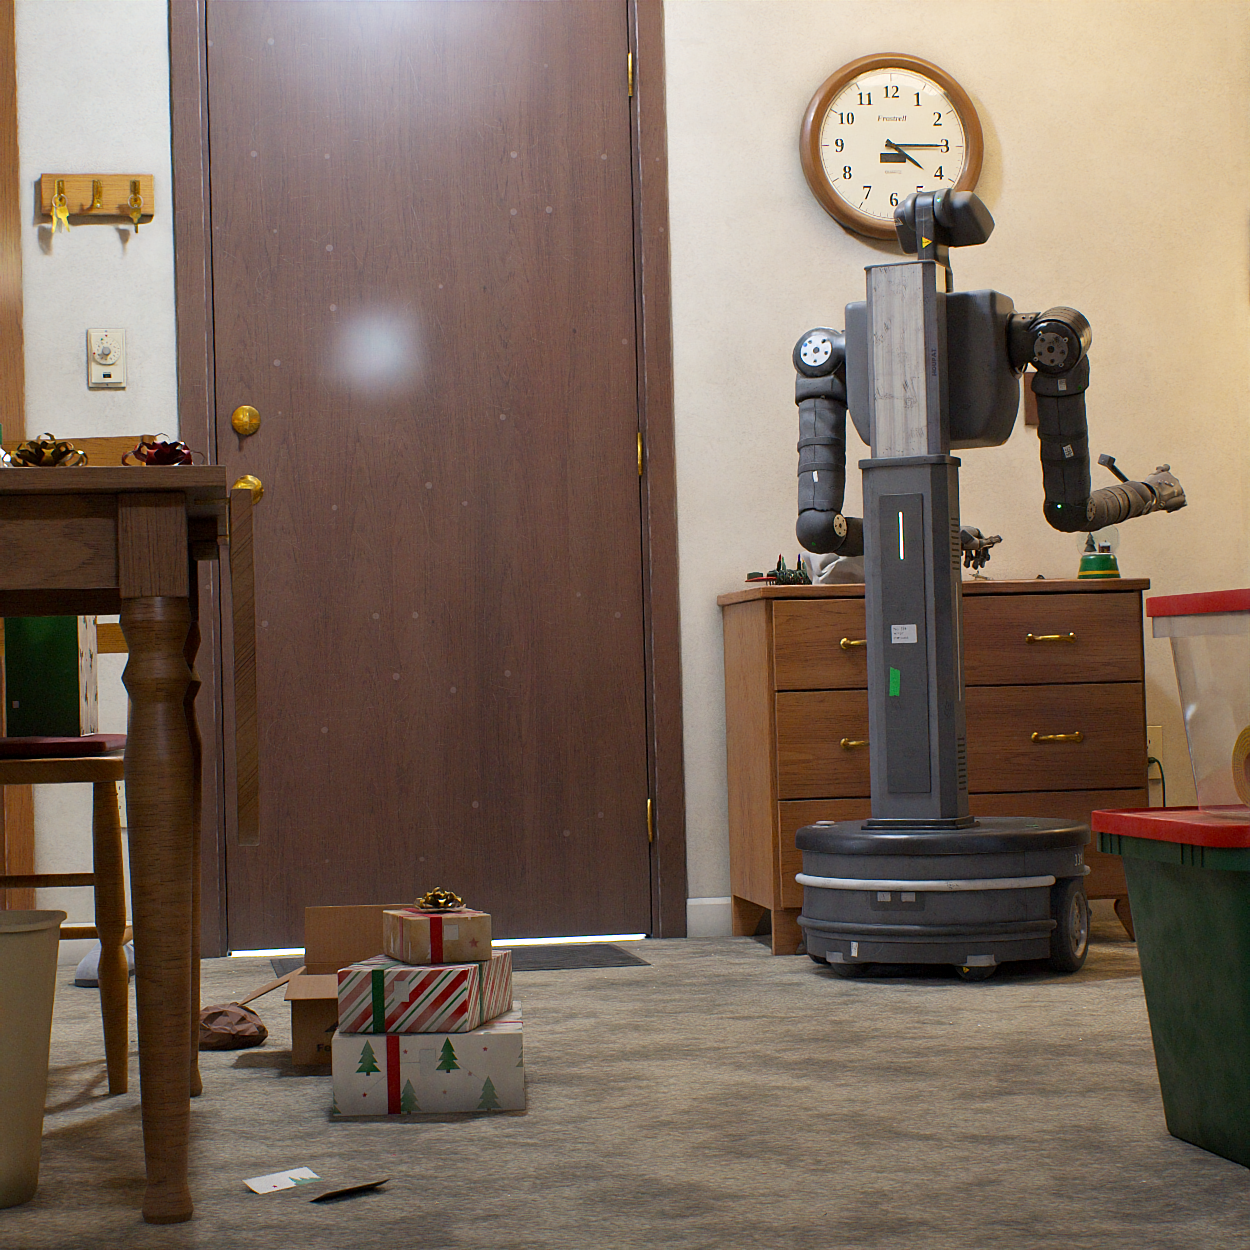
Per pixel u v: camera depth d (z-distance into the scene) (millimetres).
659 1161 2830
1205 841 2644
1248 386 5583
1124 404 5540
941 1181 2680
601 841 5341
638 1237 2444
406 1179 2762
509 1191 2681
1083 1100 3169
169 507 2573
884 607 4525
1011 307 4663
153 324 5232
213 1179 2797
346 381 5288
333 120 5299
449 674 5303
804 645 4954
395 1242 2449
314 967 3832
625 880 5346
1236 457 5574
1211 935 2726
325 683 5264
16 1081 2661
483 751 5309
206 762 5210
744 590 5095
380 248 5306
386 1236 2477
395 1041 3201
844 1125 3033
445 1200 2644
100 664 5197
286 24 5290
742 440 5410
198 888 3395
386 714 5281
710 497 5396
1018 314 4652
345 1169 2829
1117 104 5556
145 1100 2572
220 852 5222
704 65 5421
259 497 5250
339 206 5296
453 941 3302
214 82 5264
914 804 4499
